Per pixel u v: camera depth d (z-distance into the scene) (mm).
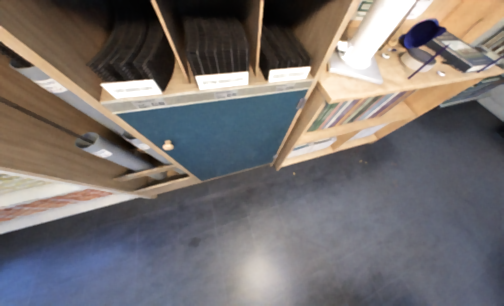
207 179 893
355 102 639
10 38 170
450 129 1632
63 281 686
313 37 361
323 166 1178
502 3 622
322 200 1044
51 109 452
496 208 1220
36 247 727
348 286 829
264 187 1030
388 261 918
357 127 844
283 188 1045
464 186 1282
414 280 889
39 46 194
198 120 397
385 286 854
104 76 250
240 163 823
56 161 432
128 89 268
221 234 862
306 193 1052
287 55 334
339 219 998
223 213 916
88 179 513
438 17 760
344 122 815
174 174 891
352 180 1154
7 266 683
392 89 462
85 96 252
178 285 734
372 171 1221
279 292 775
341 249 913
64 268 706
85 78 252
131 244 783
